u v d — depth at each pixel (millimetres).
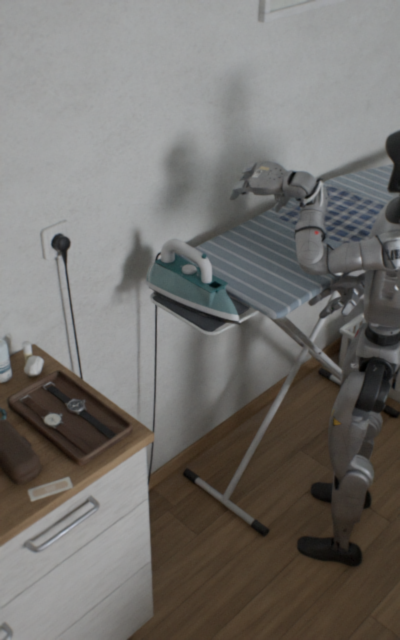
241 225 2230
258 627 2159
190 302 1888
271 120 2218
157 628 2149
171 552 2359
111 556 1753
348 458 2079
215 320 1869
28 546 1484
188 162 2028
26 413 1669
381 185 2468
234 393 2733
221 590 2253
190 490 2564
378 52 2487
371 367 1960
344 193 2414
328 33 2244
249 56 2029
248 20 1968
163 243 2092
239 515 2462
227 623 2168
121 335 2126
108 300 2024
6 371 1746
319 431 2807
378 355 1960
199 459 2680
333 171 2592
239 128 2125
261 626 2161
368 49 2436
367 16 2354
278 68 2141
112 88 1731
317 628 2160
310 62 2239
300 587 2268
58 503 1493
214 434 2727
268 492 2564
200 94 1952
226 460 2679
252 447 2489
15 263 1737
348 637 2140
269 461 2680
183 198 2075
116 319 2081
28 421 1642
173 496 2541
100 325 2043
